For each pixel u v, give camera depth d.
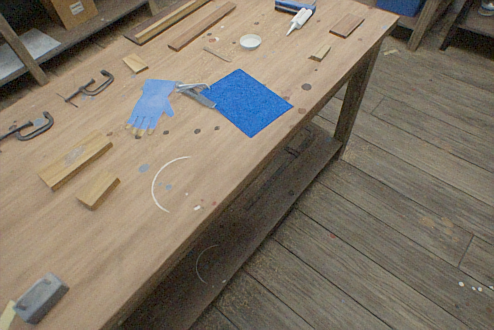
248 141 0.940
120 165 0.915
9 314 0.704
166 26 1.271
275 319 1.469
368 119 2.114
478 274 1.535
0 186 0.896
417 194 1.788
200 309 1.342
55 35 2.538
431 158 1.917
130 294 0.713
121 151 0.944
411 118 2.100
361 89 1.469
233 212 1.587
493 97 2.164
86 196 0.834
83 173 0.906
